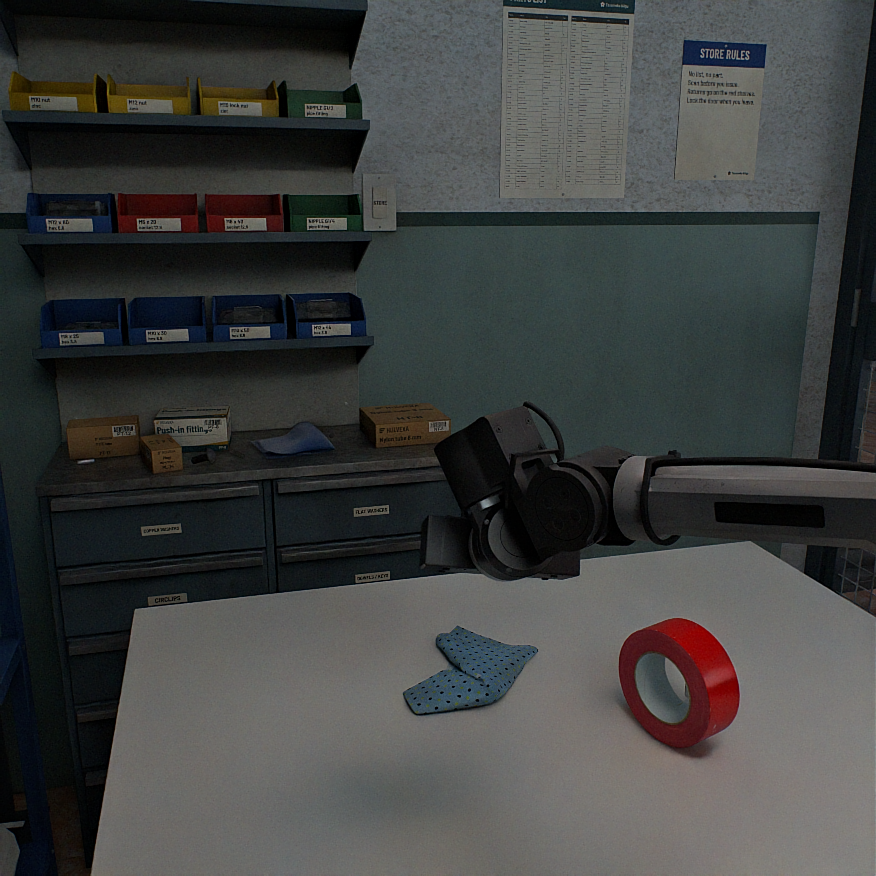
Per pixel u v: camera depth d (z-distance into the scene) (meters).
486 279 1.915
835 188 2.082
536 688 1.048
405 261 1.858
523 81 1.821
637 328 2.041
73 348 1.534
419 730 0.964
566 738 0.950
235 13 1.536
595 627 1.200
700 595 1.299
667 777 0.885
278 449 1.687
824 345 2.189
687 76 1.911
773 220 2.061
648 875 0.755
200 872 0.759
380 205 1.799
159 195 1.670
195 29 1.625
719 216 2.021
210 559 1.593
